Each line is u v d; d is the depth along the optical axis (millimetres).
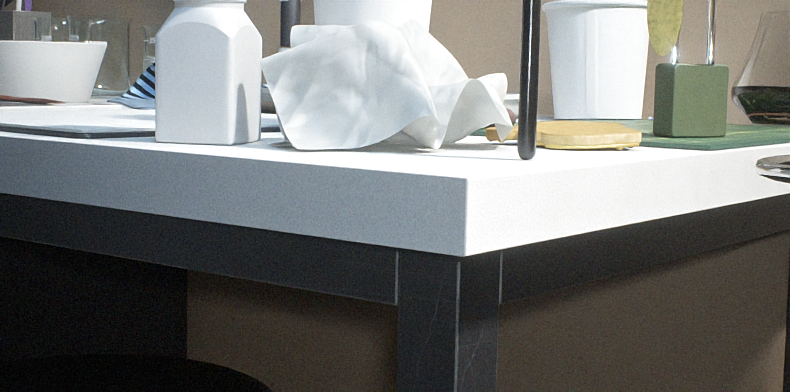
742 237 804
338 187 528
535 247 592
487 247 503
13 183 673
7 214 746
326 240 588
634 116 1031
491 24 1204
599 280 1149
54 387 1067
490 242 504
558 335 1181
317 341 1375
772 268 1045
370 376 1330
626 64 1018
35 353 1328
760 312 1055
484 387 565
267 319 1421
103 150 624
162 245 661
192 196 585
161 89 645
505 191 511
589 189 569
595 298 1153
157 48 643
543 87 1173
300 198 542
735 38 1052
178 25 639
